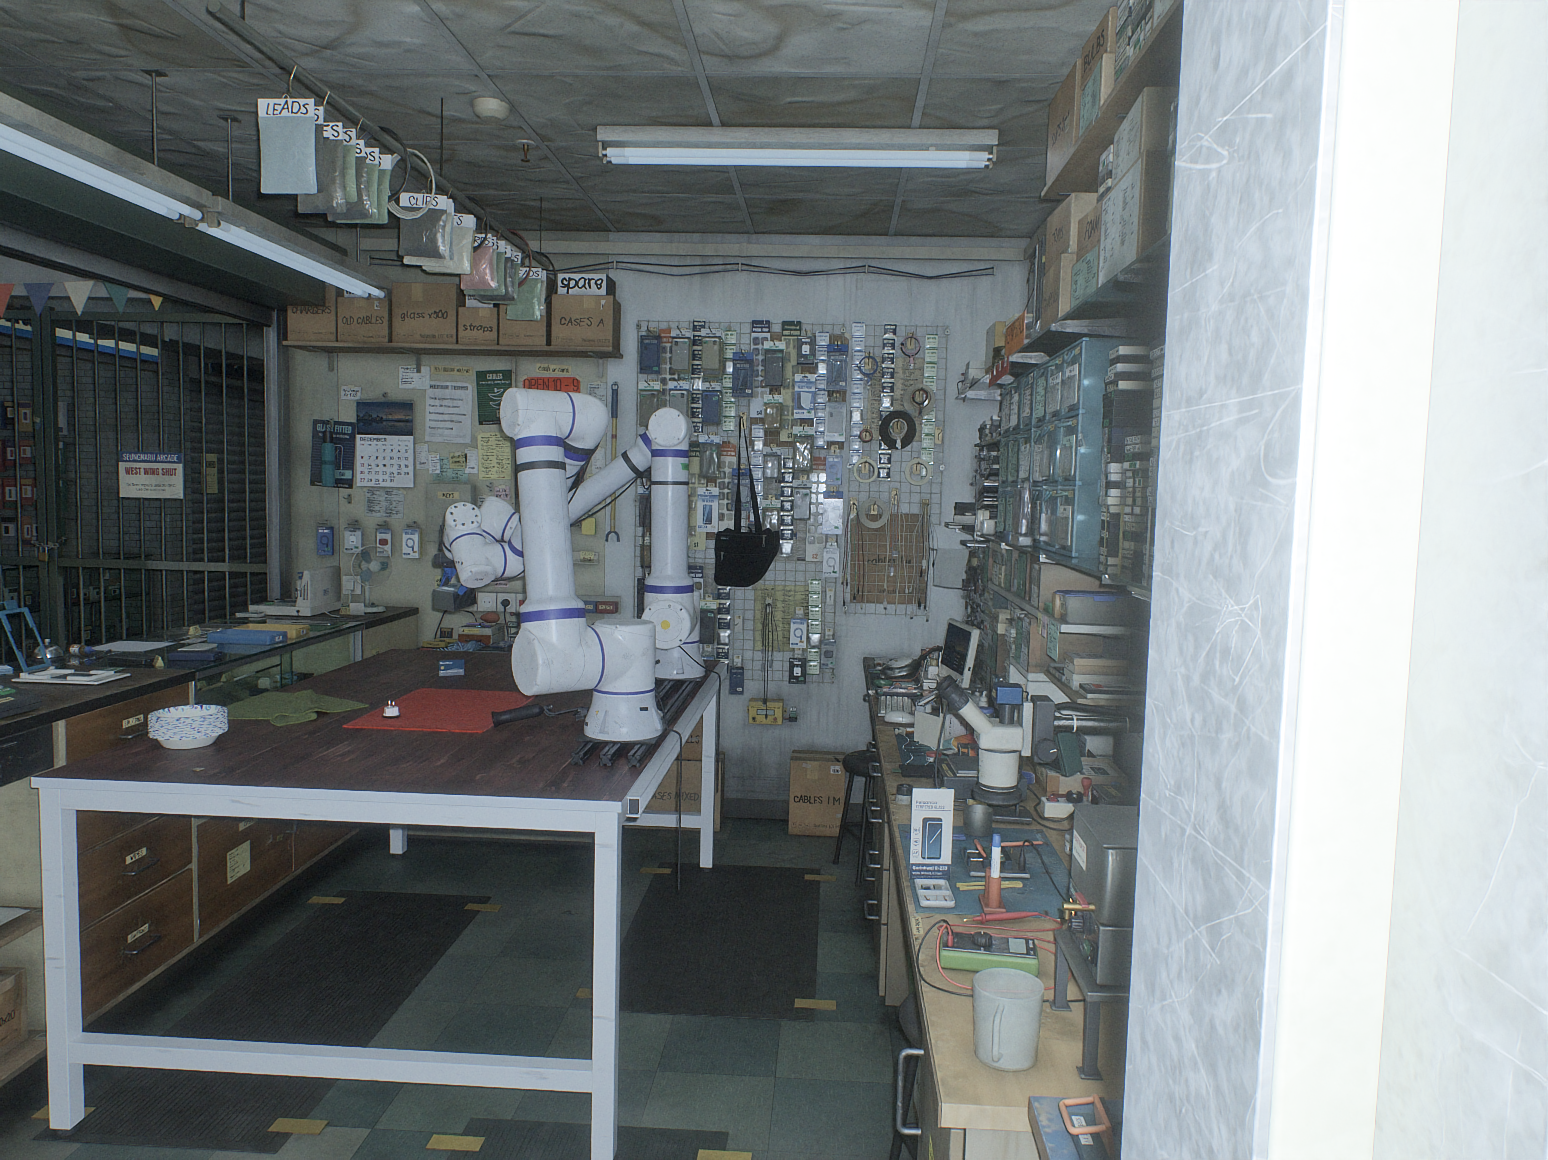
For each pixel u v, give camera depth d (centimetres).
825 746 482.2
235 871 341.3
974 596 442.5
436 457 480.3
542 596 256.5
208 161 379.1
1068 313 238.4
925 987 159.8
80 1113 243.6
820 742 482.1
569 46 271.1
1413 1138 23.4
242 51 279.4
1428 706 23.3
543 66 284.5
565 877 407.5
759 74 285.5
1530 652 20.0
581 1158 237.6
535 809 228.3
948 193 395.1
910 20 251.0
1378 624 24.3
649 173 379.7
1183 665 31.4
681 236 467.2
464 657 405.5
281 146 224.5
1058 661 294.0
